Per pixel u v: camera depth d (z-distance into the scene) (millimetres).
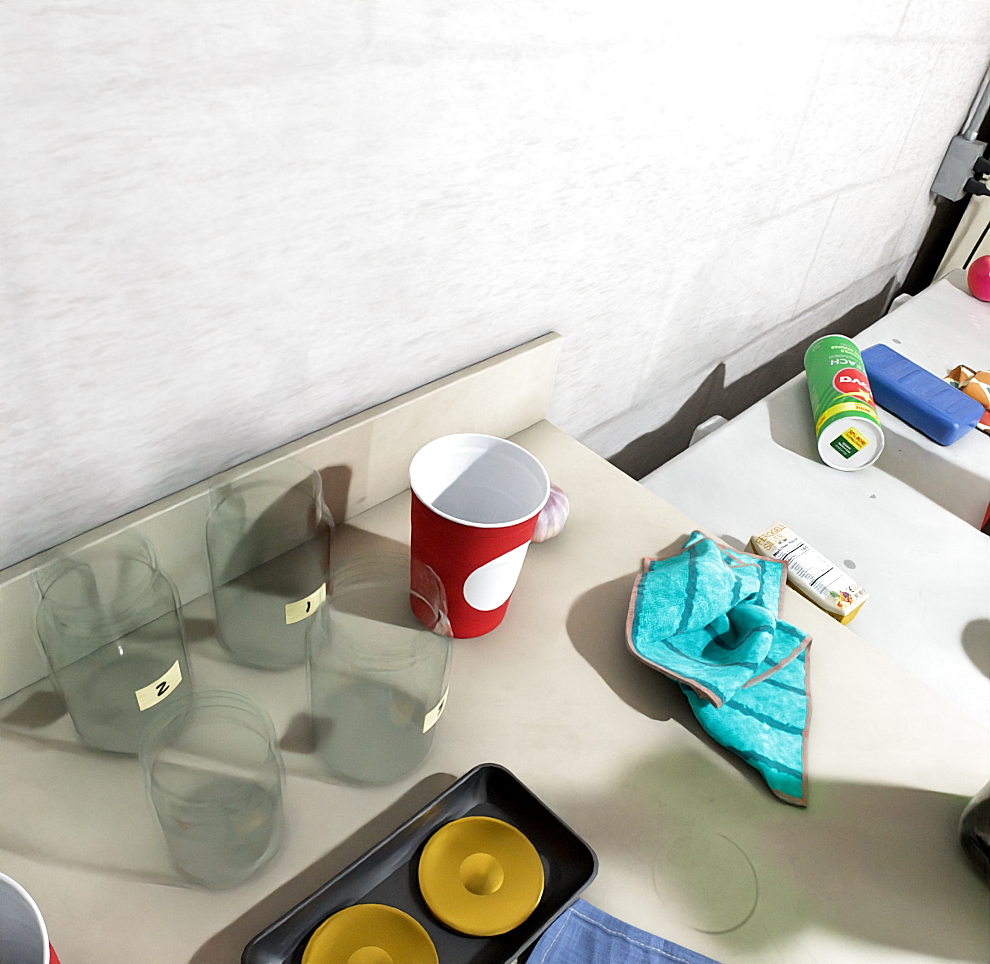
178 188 388
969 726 546
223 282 440
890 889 447
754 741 507
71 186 348
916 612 673
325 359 532
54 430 412
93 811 425
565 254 661
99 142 346
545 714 517
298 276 476
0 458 397
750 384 1184
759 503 759
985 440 909
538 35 500
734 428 850
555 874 432
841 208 1068
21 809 419
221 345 464
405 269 538
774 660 561
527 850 437
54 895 387
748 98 729
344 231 482
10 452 400
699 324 931
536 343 689
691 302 883
